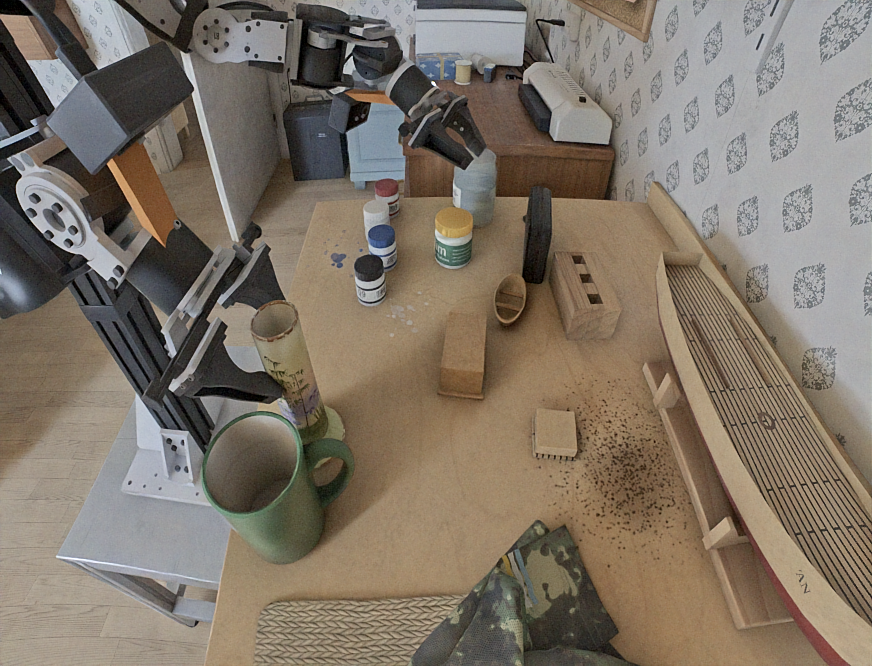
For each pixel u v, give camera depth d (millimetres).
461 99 571
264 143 2235
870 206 325
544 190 574
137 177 230
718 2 492
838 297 358
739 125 482
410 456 399
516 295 525
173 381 273
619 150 851
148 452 689
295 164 2286
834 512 266
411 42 1441
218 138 1669
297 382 330
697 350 374
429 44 1156
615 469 388
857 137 333
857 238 337
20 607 903
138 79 188
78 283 439
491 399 442
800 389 397
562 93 840
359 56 528
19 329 1570
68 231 220
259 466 346
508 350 486
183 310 284
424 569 330
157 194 248
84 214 217
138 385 576
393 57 532
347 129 598
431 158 828
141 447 692
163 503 639
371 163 2168
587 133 809
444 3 1097
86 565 588
